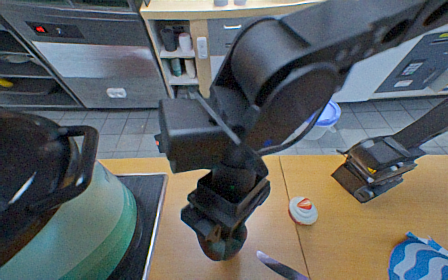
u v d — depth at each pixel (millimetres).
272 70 130
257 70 143
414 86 1872
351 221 540
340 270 481
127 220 418
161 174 609
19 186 236
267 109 138
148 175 612
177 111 173
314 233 523
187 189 602
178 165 183
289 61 127
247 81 154
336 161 645
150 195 574
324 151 1694
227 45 1442
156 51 1505
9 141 266
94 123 1979
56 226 264
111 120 1998
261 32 153
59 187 256
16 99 2016
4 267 233
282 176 618
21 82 2121
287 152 1699
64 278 310
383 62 1592
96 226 328
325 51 132
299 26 143
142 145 1799
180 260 497
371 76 1684
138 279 464
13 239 225
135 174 609
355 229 529
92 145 273
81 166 251
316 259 492
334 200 572
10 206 227
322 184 600
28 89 2059
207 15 1294
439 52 1639
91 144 273
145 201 564
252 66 148
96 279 376
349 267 485
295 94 136
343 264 488
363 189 526
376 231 528
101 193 338
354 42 135
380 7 157
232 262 490
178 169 187
